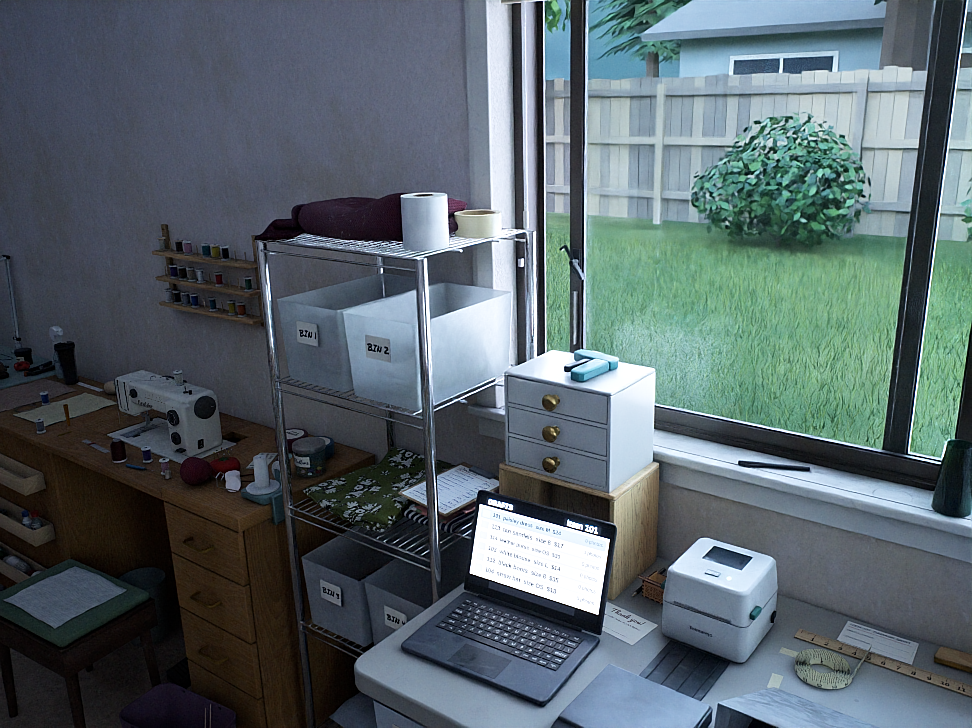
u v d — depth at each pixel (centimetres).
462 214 191.6
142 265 302.8
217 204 269.0
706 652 166.9
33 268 350.6
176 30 259.5
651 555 196.7
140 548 305.6
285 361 268.7
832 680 156.3
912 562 168.2
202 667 247.2
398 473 228.2
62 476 278.6
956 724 147.0
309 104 234.2
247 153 254.5
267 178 252.0
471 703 154.9
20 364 343.5
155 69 270.3
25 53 312.9
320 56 227.3
